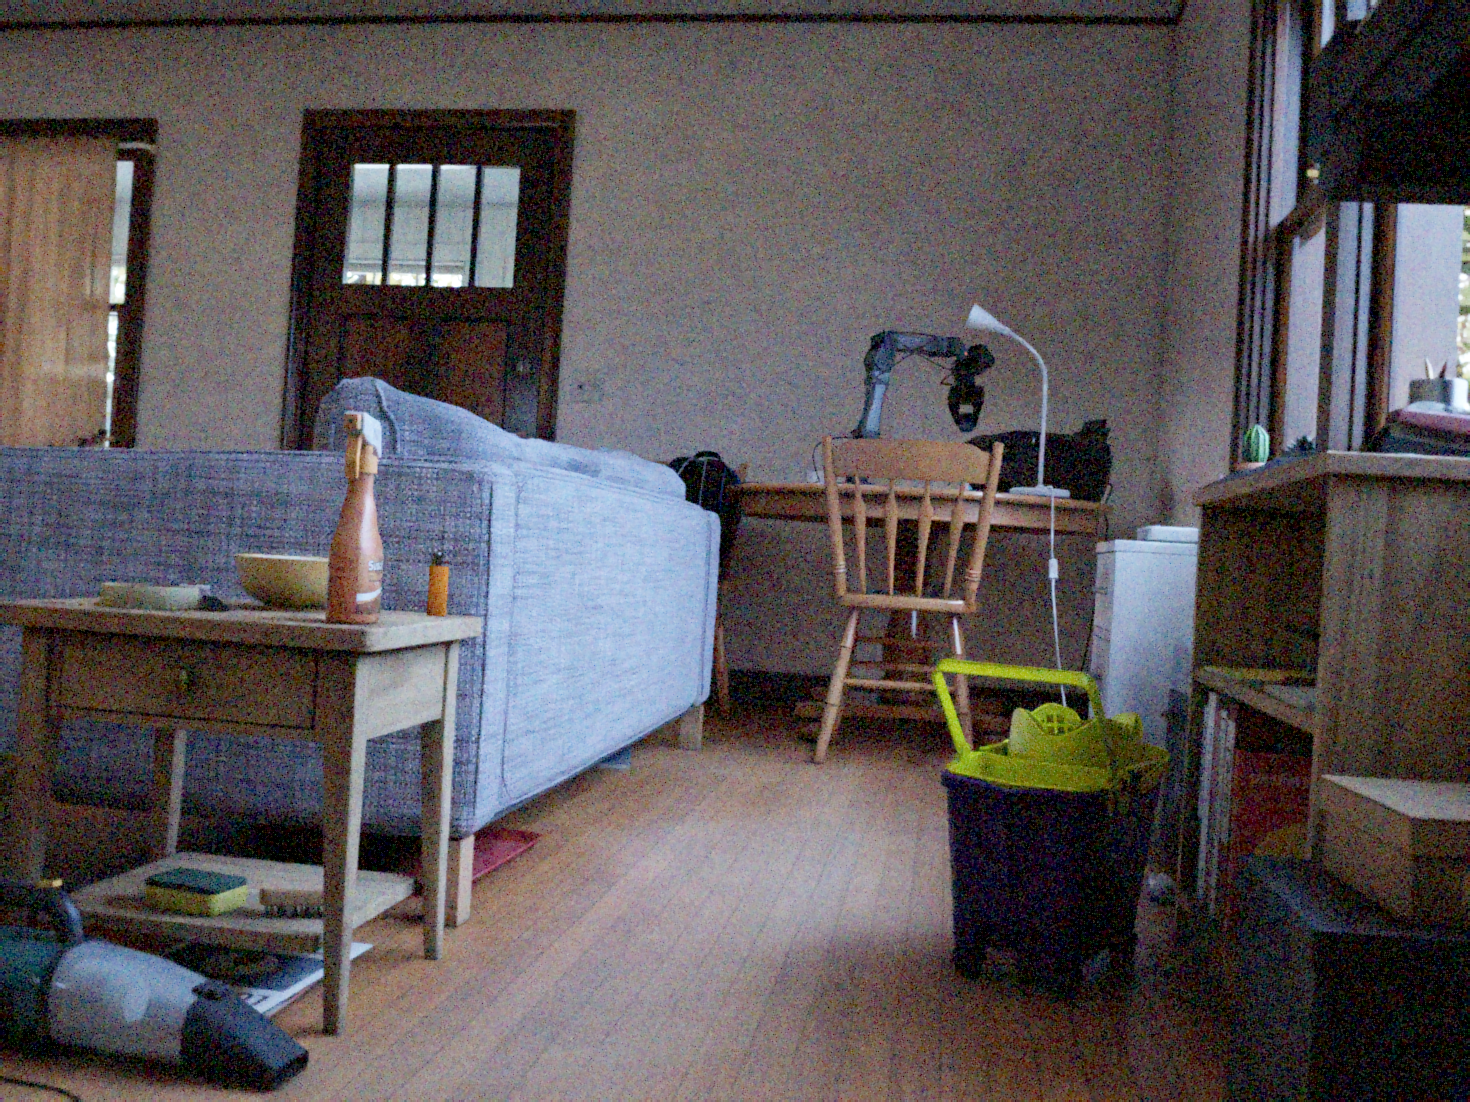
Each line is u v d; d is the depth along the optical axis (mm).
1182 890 2003
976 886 1753
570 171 5005
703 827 2672
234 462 1899
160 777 1772
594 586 2444
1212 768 1895
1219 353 3662
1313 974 1038
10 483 1932
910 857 2506
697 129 4956
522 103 5055
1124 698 2721
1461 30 487
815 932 1964
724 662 4409
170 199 5258
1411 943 1020
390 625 1495
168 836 1776
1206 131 4035
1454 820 1052
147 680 1482
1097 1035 1585
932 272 4825
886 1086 1396
